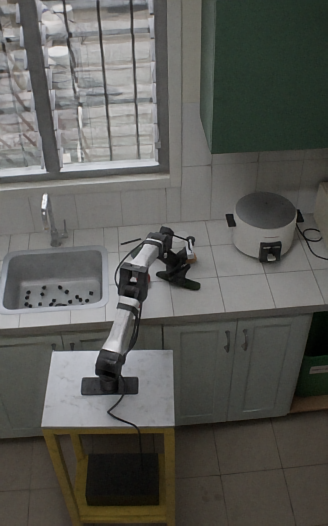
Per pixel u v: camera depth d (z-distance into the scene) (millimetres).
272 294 2354
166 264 2303
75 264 2633
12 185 2525
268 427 2926
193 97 2287
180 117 2330
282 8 1772
